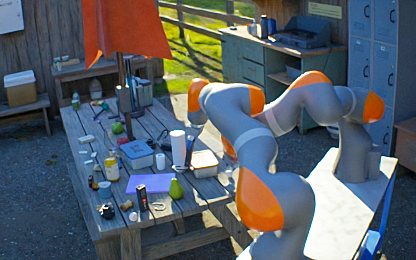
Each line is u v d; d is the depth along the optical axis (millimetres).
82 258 2600
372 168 1934
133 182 2052
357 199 1802
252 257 1286
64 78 4570
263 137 1317
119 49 2299
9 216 3083
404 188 3068
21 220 3033
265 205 1145
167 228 2806
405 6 2954
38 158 4133
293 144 4074
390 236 2530
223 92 1454
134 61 4814
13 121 4661
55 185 3581
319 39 4126
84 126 2849
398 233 2542
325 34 4141
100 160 2331
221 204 1882
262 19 4685
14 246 2696
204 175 2067
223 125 1401
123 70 2446
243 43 5018
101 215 1751
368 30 3302
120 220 1755
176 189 1875
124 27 2266
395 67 3091
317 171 2093
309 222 1205
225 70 5639
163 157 2170
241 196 1193
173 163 2239
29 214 3121
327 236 1577
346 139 1945
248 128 1345
